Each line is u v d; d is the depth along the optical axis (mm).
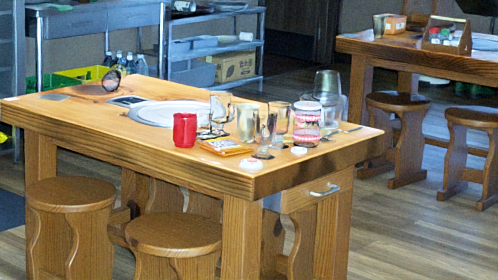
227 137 2985
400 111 4741
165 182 3868
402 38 5005
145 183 3924
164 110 3365
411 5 5378
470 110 4647
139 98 3543
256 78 6716
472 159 5347
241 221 2820
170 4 6246
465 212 4497
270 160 2821
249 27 7084
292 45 8152
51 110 3354
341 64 7961
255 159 2765
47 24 4935
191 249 2866
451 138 4632
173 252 2861
